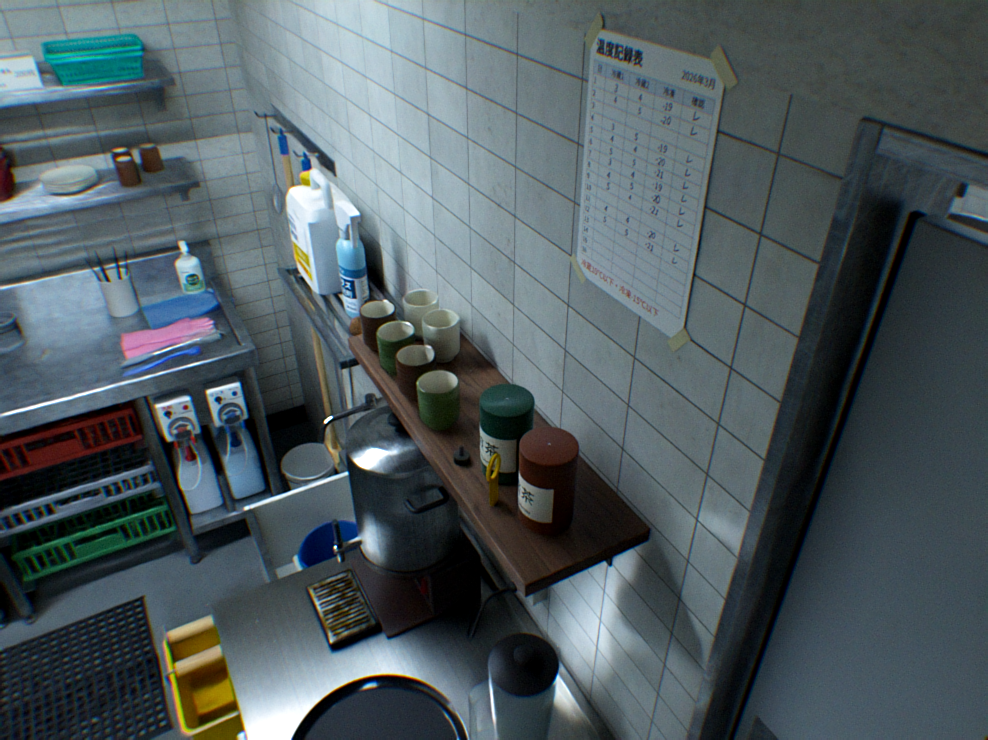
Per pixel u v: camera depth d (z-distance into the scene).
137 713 2.261
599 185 0.876
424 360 1.233
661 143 0.760
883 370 0.660
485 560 1.624
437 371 1.158
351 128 1.651
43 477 2.598
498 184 1.106
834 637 0.811
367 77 1.470
